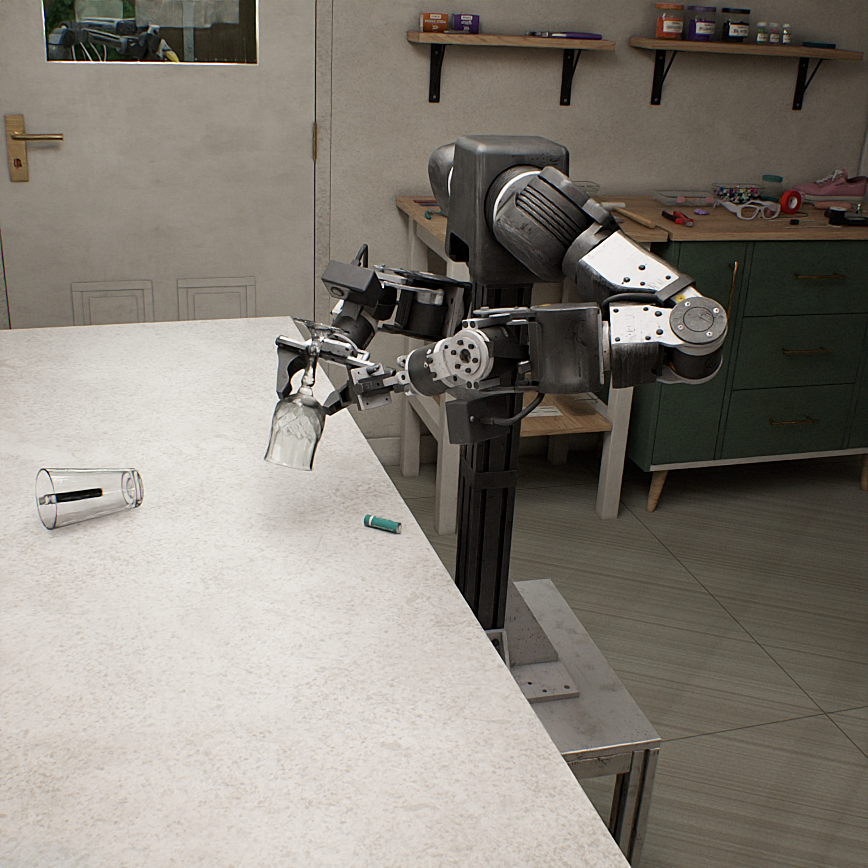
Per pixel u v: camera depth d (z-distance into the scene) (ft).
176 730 3.327
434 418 9.794
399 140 9.885
